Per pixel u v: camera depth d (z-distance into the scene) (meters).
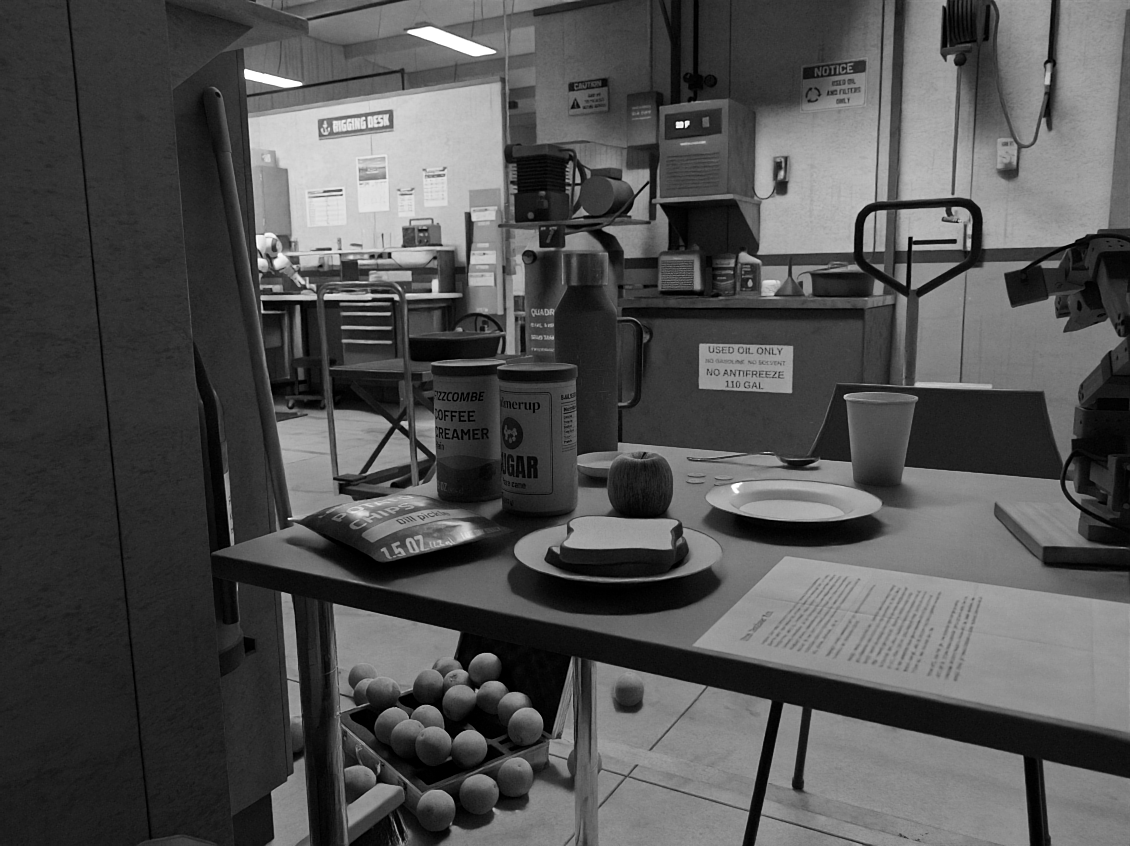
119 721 0.868
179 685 0.925
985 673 0.595
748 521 0.963
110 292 0.830
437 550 0.830
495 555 0.868
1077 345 3.825
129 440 0.857
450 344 3.773
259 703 1.556
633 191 4.442
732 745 1.923
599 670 2.302
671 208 4.410
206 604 0.948
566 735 1.975
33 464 0.779
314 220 7.514
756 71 4.318
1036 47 3.737
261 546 0.909
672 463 1.285
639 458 1.026
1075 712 0.541
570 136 4.857
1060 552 0.815
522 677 1.976
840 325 3.677
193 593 0.933
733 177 4.112
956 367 4.075
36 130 0.762
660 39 4.529
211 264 1.409
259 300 1.501
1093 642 0.642
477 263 6.720
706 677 0.636
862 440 1.124
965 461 1.517
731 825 1.643
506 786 1.716
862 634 0.663
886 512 1.003
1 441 0.754
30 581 0.783
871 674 0.597
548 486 0.999
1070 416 3.878
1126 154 3.540
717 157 4.057
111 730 0.861
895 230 4.078
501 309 6.698
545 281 4.364
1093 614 0.695
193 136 1.365
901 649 0.636
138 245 0.851
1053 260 3.822
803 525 0.927
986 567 0.811
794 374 3.801
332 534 0.880
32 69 0.755
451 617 0.745
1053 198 3.788
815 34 4.160
